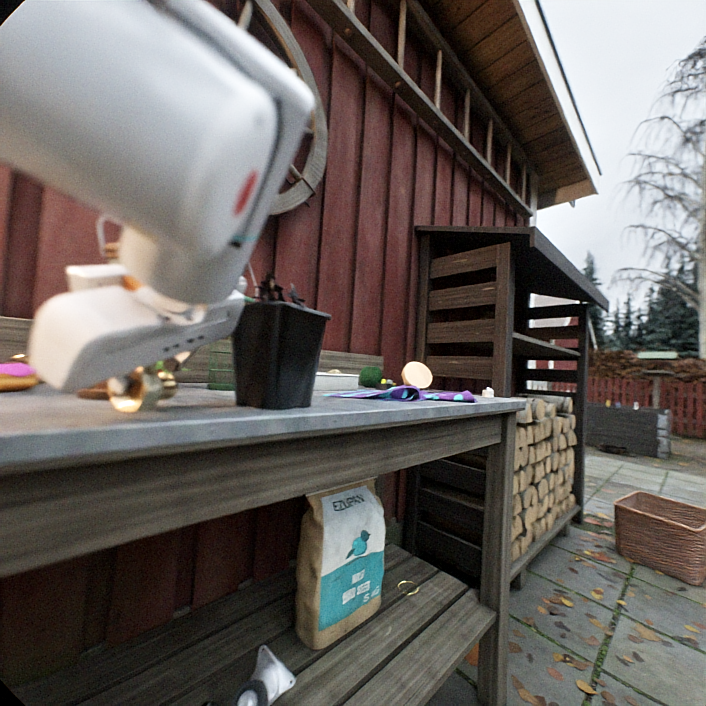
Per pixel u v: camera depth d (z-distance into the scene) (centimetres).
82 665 67.6
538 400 160.9
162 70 13.6
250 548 100.0
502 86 195.3
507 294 122.8
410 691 65.5
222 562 92.4
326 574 74.7
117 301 28.5
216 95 14.4
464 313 187.1
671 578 154.4
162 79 13.6
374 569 85.1
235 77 15.5
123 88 13.2
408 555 113.1
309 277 114.4
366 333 131.6
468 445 77.9
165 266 26.1
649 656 109.3
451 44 174.0
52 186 16.2
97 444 26.8
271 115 17.7
